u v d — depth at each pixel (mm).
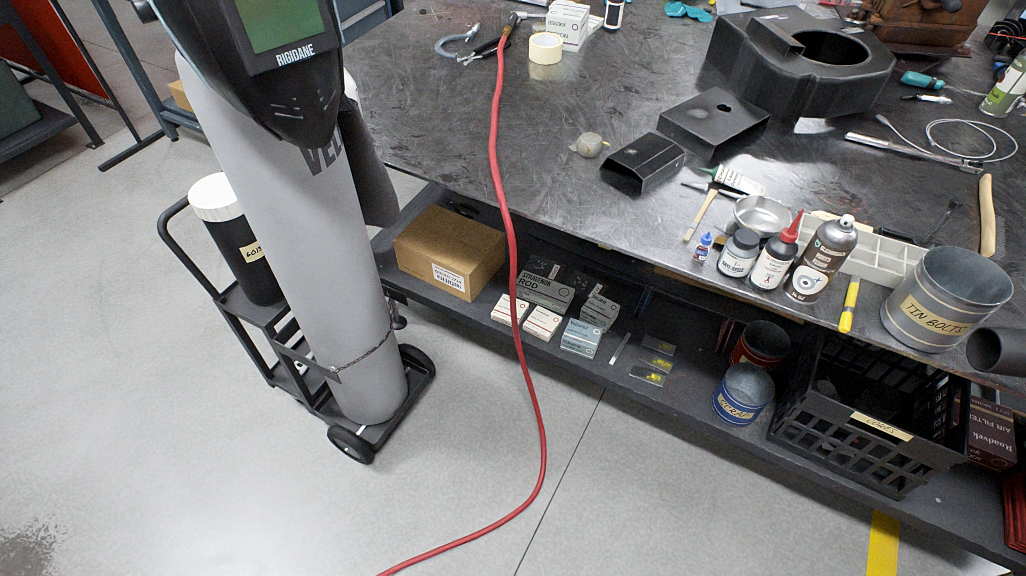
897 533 1588
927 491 1376
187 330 2070
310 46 729
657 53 1621
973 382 1576
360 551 1559
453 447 1763
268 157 928
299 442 1775
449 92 1479
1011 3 3333
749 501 1649
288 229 1055
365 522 1611
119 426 1812
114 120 3005
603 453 1749
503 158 1284
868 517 1618
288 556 1550
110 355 1996
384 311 1425
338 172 1047
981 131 1354
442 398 1879
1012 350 800
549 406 1858
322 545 1569
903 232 1118
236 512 1630
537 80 1520
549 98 1458
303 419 1828
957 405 1451
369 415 1654
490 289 1816
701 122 1300
